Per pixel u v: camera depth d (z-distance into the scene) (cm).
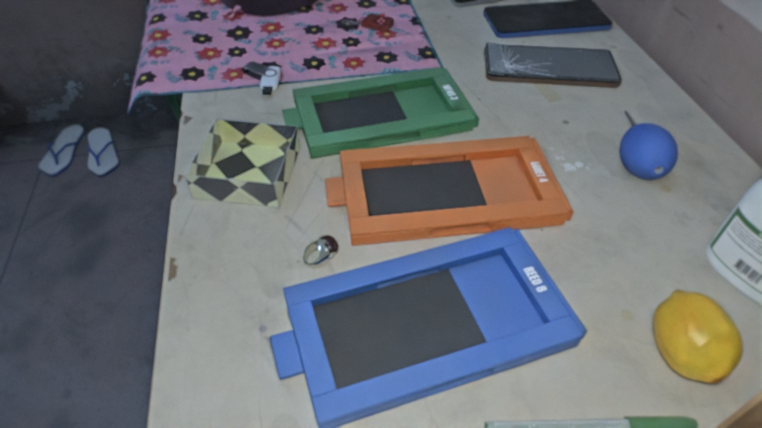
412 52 69.9
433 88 63.8
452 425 36.8
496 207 48.5
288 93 63.5
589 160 55.9
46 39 166.7
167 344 40.7
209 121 59.6
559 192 50.1
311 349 38.5
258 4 74.3
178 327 41.7
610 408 37.7
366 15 76.6
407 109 60.9
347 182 50.5
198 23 74.3
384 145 56.7
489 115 61.0
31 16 161.0
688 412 37.6
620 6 76.9
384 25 72.5
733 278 44.5
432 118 57.5
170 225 49.0
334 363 39.3
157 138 181.4
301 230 48.8
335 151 55.4
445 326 41.5
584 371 39.6
